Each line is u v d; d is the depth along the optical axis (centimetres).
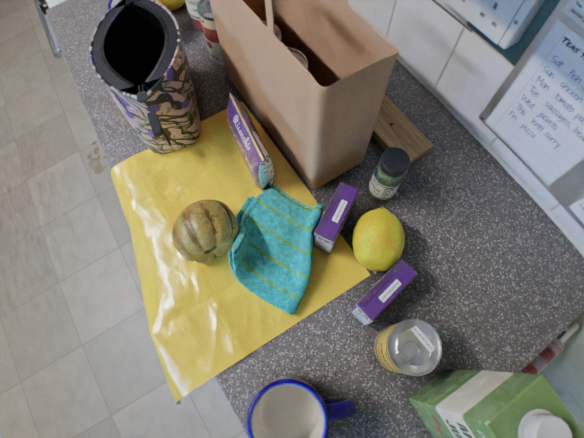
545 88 44.6
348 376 47.0
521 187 57.8
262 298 49.2
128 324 137.0
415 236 54.6
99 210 156.4
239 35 48.7
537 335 48.5
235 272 48.3
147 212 55.9
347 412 38.0
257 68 49.6
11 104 182.6
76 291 142.1
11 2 221.0
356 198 52.7
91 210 156.4
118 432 121.7
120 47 57.0
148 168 59.1
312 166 51.1
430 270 52.5
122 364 131.1
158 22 56.4
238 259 48.0
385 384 46.5
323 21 47.3
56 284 143.2
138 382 128.6
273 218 54.1
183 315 49.9
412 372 40.1
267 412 44.8
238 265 48.3
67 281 143.7
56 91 185.1
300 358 47.9
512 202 56.7
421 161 59.8
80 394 126.6
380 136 59.6
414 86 66.3
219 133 62.2
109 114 64.5
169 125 53.1
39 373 129.3
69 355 132.1
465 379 37.9
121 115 64.3
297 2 50.4
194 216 46.2
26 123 176.9
